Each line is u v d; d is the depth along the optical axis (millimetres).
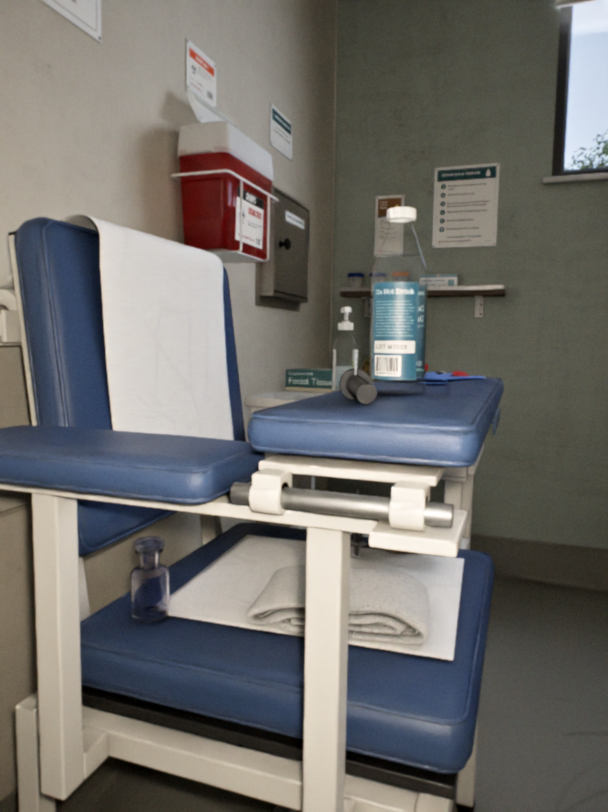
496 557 2366
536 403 2268
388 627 746
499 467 2334
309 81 2145
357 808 611
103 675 738
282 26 1895
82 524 768
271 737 681
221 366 1125
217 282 1114
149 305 911
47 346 749
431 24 2272
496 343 2297
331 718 529
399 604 754
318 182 2287
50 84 1000
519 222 2232
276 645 740
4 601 961
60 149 1028
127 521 843
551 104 2162
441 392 744
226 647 735
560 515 2276
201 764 670
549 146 2176
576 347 2206
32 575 1015
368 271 2436
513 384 2290
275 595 791
